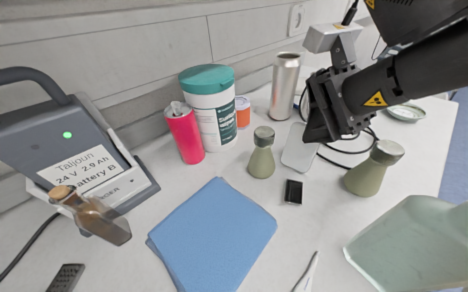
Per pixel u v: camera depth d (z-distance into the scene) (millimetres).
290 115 486
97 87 283
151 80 336
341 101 215
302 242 257
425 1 126
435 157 369
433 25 131
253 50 486
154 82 342
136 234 274
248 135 445
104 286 227
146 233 275
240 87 585
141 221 289
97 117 267
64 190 182
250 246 242
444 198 1237
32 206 317
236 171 360
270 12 461
